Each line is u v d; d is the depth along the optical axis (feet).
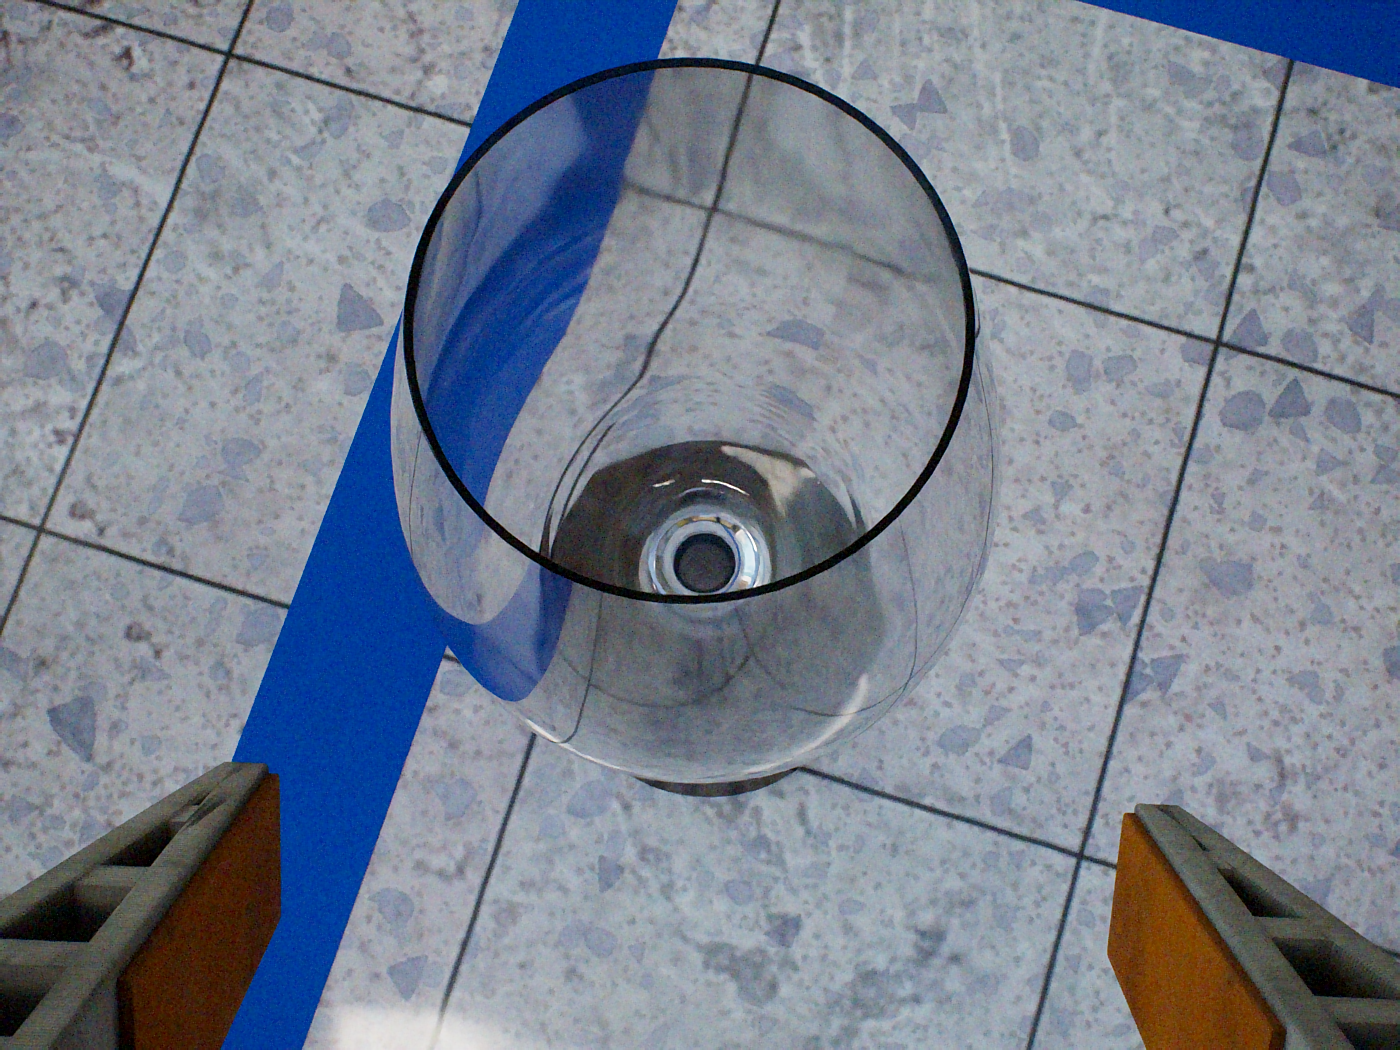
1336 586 1.300
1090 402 1.330
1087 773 1.273
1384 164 1.367
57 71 1.390
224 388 1.337
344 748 1.280
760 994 1.244
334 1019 1.242
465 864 1.263
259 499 1.319
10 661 1.296
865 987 1.244
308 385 1.337
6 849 1.268
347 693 1.288
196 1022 0.429
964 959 1.247
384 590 1.303
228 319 1.348
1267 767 1.273
